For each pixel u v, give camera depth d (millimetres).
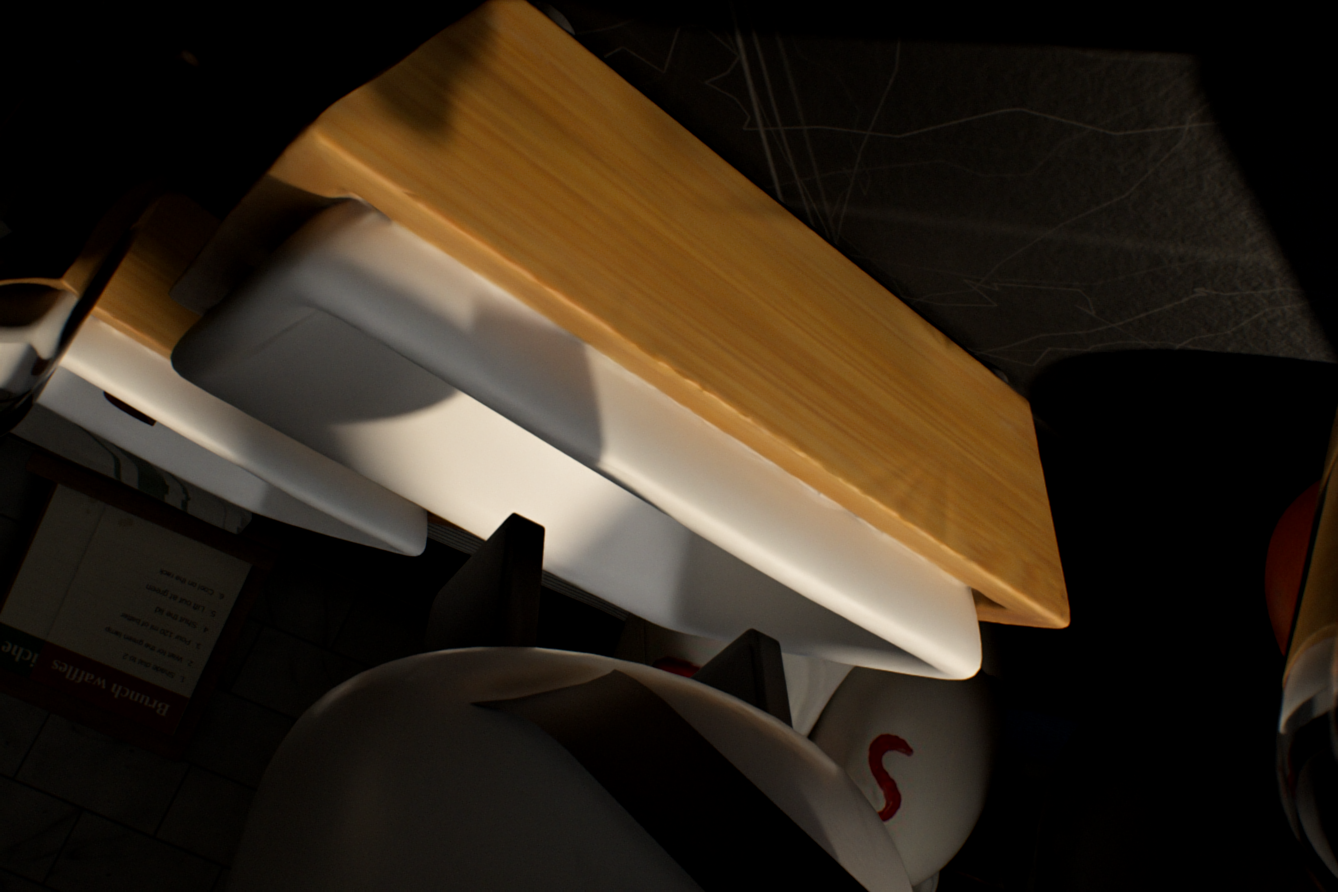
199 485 320
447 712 90
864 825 104
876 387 144
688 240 128
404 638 1163
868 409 141
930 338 156
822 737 267
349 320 108
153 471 824
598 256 118
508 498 197
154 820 1077
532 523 123
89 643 1034
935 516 143
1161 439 170
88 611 1031
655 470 123
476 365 112
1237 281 127
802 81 123
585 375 120
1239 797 201
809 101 126
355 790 85
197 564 1038
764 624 191
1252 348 138
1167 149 111
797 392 132
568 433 118
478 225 108
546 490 199
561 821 83
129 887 1058
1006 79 111
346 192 110
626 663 101
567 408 118
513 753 87
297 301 109
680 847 81
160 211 223
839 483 133
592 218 119
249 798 1097
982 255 142
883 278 156
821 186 141
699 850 81
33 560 1023
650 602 214
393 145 104
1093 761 240
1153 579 229
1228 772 205
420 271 110
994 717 263
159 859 1069
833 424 135
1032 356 161
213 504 849
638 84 135
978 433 156
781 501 135
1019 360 164
